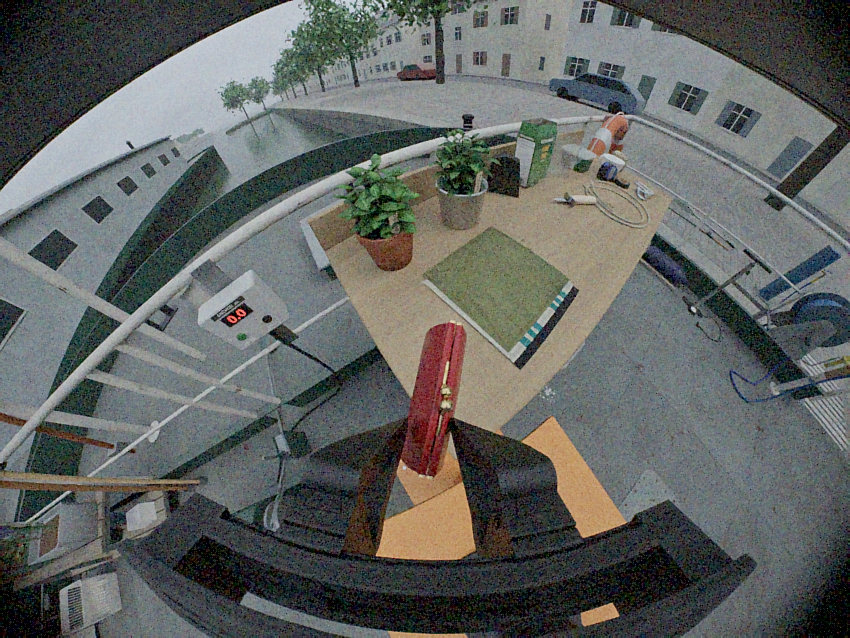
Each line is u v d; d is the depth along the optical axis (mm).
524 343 316
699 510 438
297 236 1924
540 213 488
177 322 1530
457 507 254
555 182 574
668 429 720
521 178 542
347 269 440
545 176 571
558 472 259
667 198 529
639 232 432
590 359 1040
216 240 2239
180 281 319
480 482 78
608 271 374
